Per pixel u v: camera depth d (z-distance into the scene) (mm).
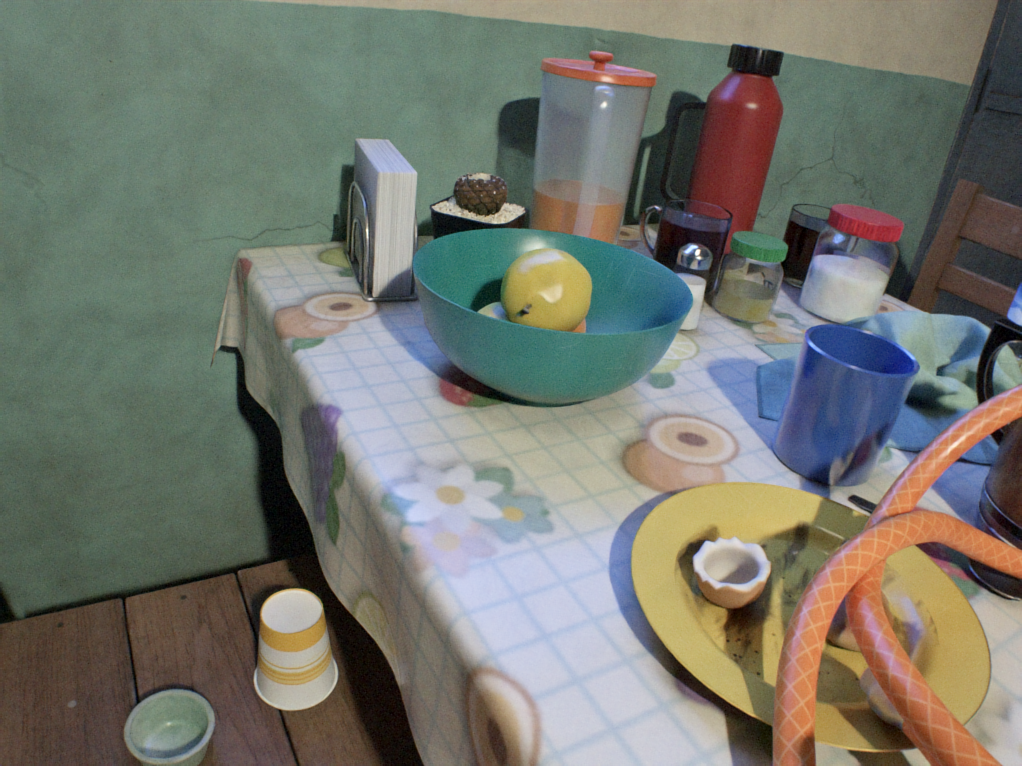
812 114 1205
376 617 492
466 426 535
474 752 368
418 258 577
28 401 811
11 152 688
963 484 540
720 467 525
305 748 619
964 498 523
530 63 919
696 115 1086
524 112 948
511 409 564
